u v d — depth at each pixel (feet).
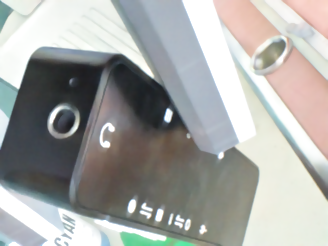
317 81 0.313
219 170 0.361
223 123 0.261
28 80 0.254
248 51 0.395
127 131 0.252
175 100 0.247
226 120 0.260
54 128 0.238
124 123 0.248
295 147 0.299
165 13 0.195
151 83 0.263
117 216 0.260
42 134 0.239
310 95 0.312
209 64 0.224
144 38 0.210
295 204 0.772
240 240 0.427
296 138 0.300
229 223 0.397
